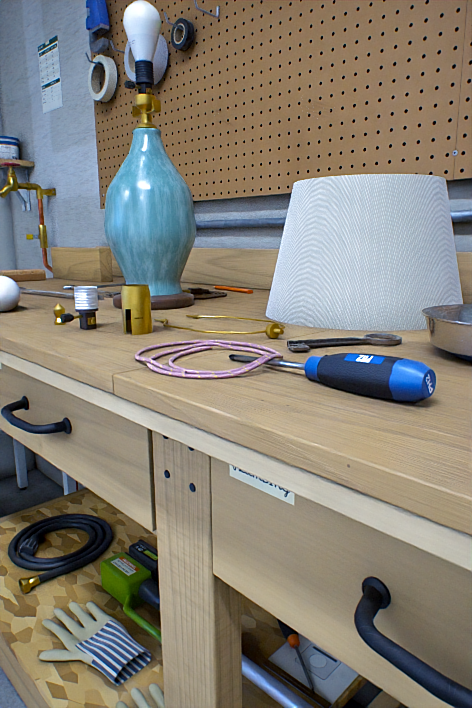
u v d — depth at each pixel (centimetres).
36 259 205.5
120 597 110.0
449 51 80.1
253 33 107.0
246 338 61.1
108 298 102.3
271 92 106.0
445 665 31.5
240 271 120.8
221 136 118.1
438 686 26.8
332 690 89.7
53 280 146.5
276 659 96.3
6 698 120.4
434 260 67.2
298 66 100.3
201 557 48.9
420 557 31.6
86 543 130.9
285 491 39.1
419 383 35.2
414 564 32.0
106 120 150.4
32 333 65.3
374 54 88.9
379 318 65.6
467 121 79.8
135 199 81.2
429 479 25.5
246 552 43.6
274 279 77.1
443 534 25.2
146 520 54.9
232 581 45.7
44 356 55.4
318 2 95.1
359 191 65.8
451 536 24.9
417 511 25.8
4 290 81.9
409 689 33.7
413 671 27.8
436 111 82.9
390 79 87.6
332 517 36.2
